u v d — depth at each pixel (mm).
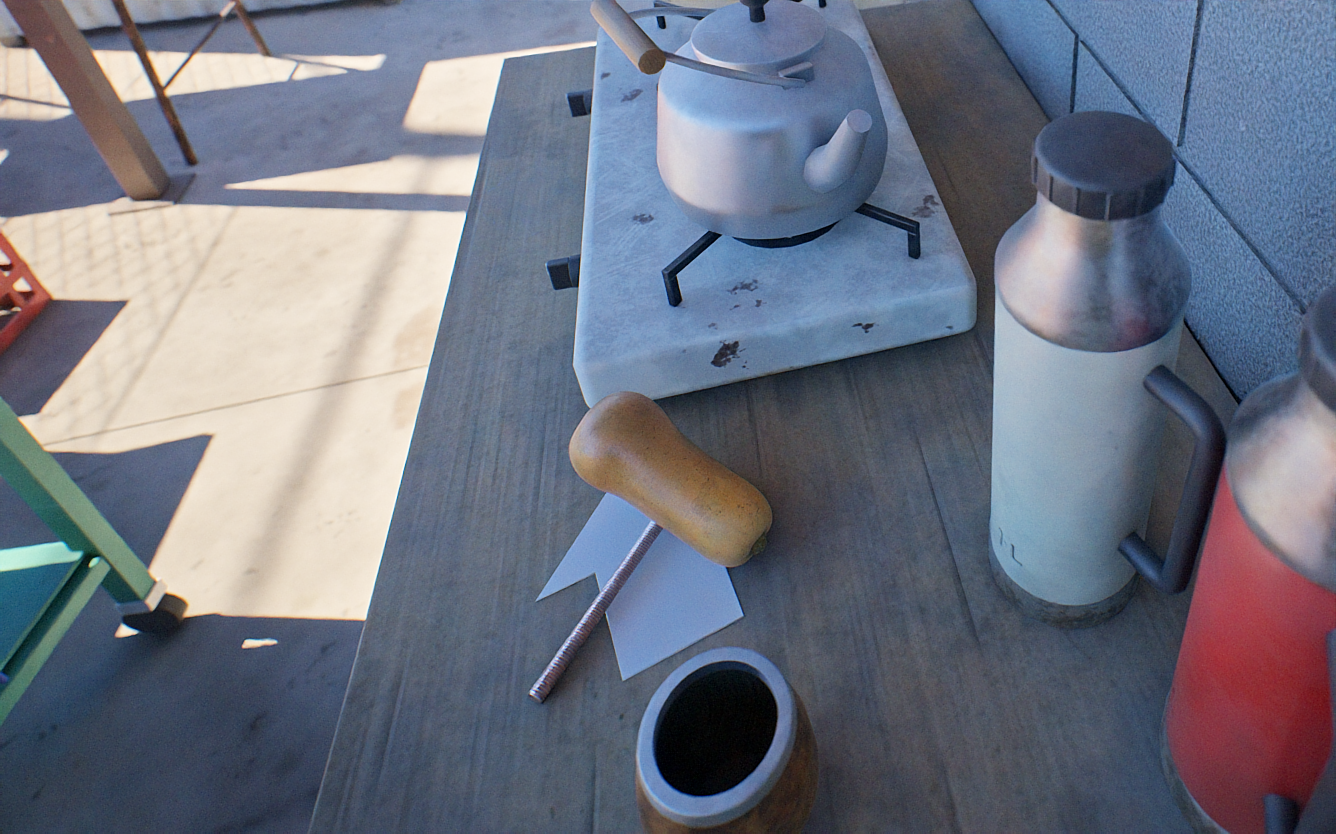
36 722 1314
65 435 1708
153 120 2575
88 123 2142
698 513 539
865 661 515
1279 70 552
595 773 471
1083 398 424
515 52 2880
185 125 2553
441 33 2988
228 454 1666
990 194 862
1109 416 430
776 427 646
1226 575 362
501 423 651
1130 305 402
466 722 492
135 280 2044
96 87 2113
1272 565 331
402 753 480
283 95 2679
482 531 582
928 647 521
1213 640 384
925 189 756
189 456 1664
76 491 1260
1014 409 455
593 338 623
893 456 626
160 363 1845
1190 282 427
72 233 2178
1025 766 471
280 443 1684
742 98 615
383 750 482
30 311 1944
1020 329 423
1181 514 435
